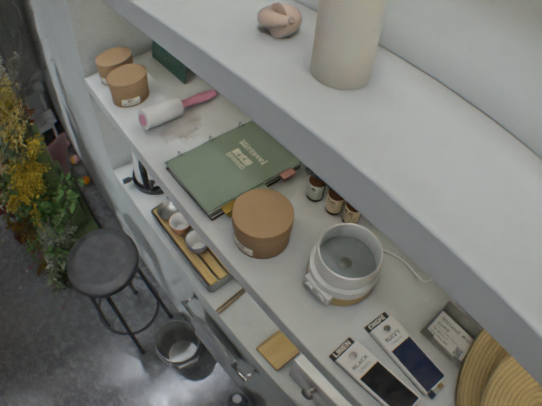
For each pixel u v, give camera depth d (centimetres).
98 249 138.5
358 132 33.3
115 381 164.2
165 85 103.7
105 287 129.6
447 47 36.4
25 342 169.0
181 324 167.9
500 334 25.6
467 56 35.0
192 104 95.8
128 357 172.7
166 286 176.5
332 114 34.6
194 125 93.7
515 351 24.9
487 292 25.2
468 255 26.1
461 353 60.6
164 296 194.8
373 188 30.4
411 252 30.3
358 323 65.3
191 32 43.2
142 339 179.3
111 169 140.5
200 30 43.5
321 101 35.7
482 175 31.2
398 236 30.7
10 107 129.9
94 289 128.7
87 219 196.6
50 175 166.7
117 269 134.2
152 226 125.3
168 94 101.2
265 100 36.2
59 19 103.9
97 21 96.3
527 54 29.3
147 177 120.3
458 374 59.3
